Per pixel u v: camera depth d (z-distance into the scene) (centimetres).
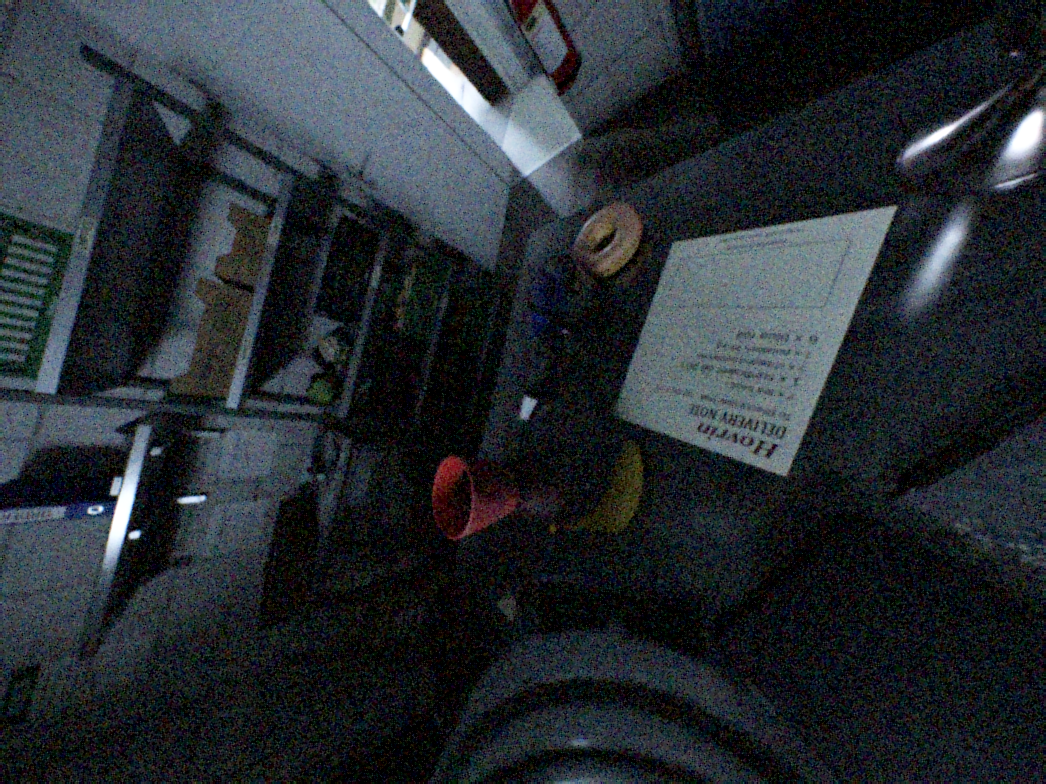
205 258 124.4
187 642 138.6
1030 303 14.0
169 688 136.6
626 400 28.8
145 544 123.4
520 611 7.6
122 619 123.1
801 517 18.4
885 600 14.6
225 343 103.8
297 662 170.8
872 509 16.4
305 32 126.1
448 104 181.3
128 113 80.1
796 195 21.7
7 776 108.6
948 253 16.1
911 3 70.8
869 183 18.9
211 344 101.3
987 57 16.3
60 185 98.6
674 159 120.6
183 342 123.5
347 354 132.6
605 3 110.7
